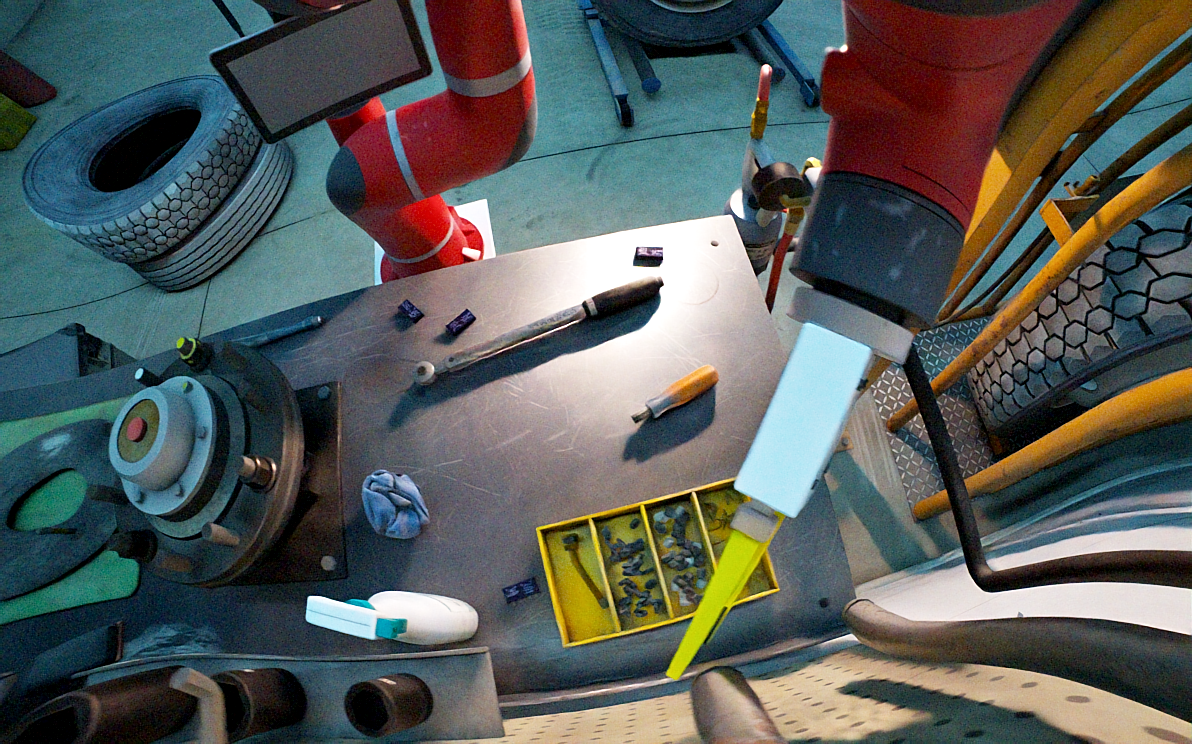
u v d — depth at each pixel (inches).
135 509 20.56
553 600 23.75
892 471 61.32
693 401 28.69
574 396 29.18
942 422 18.14
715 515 25.71
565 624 24.40
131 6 136.00
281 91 21.06
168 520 19.56
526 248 77.11
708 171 81.45
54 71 120.04
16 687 23.56
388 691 13.13
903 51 5.97
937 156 7.78
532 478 27.51
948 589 30.69
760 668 25.23
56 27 129.95
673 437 27.98
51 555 25.42
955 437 62.12
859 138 8.55
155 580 25.56
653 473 27.29
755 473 9.84
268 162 79.38
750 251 38.53
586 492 27.09
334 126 24.49
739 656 22.56
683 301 31.14
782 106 87.73
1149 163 81.58
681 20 85.37
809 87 84.25
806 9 103.96
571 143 85.58
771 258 74.26
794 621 23.91
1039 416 49.84
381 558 26.14
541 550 24.71
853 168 8.70
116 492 20.04
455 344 30.86
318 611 15.24
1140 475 53.64
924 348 67.32
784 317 70.41
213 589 25.39
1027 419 46.54
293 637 24.38
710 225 33.26
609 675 23.46
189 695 14.76
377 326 31.72
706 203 78.77
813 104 85.52
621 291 30.17
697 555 24.83
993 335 39.81
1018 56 5.38
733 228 33.09
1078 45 16.54
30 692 22.46
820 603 24.08
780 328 69.79
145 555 19.26
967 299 70.28
